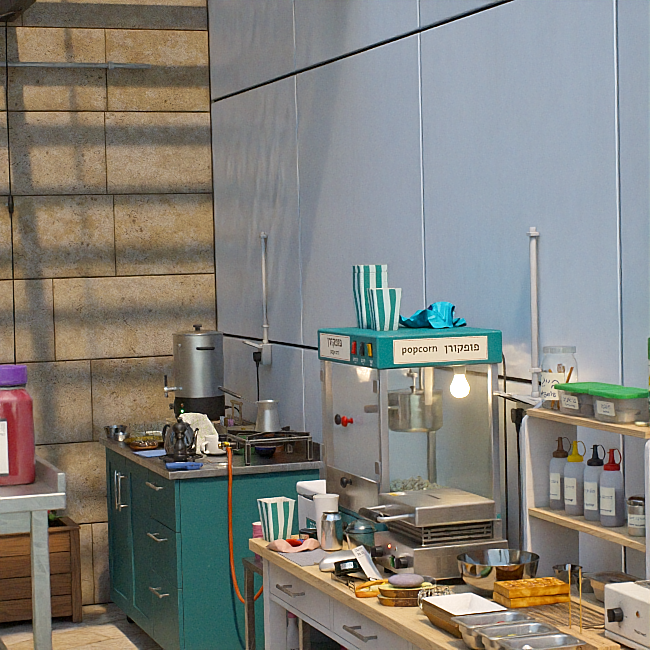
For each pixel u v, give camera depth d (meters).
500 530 4.427
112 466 7.359
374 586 4.233
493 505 4.380
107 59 7.825
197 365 7.314
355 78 6.104
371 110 5.963
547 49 4.645
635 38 4.187
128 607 7.123
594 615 3.905
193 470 6.250
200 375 7.317
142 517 6.826
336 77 6.298
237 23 7.517
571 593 4.225
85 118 7.801
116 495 7.082
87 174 7.815
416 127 5.571
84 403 7.855
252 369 7.517
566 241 4.585
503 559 4.342
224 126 7.789
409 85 5.614
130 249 7.901
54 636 7.272
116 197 7.868
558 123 4.601
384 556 4.503
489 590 4.172
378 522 4.354
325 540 4.885
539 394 4.759
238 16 7.497
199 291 8.026
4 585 7.414
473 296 5.189
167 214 7.956
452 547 4.338
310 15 6.554
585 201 4.471
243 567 6.349
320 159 6.512
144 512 6.786
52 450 7.812
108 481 7.418
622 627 3.631
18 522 2.447
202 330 7.375
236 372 7.768
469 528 4.382
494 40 4.968
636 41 4.183
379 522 4.355
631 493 4.301
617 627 3.652
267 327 7.272
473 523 4.385
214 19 7.876
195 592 6.287
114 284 7.881
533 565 4.177
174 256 7.977
